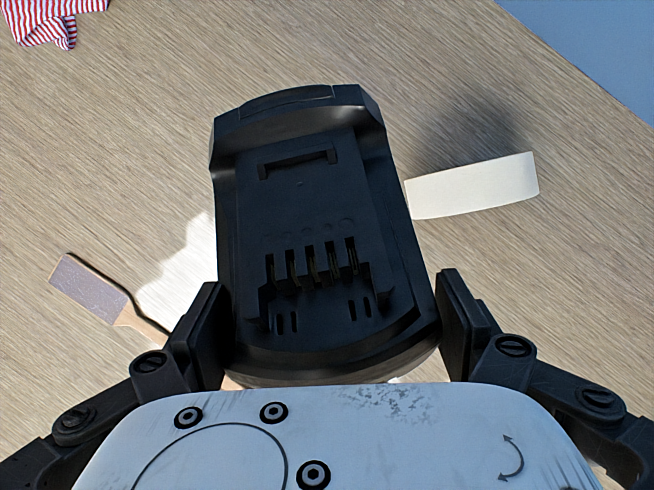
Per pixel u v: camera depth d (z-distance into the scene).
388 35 0.434
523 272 0.451
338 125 0.169
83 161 0.469
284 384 0.144
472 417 0.084
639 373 0.454
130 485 0.075
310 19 0.437
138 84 0.456
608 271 0.445
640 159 0.431
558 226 0.443
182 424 0.087
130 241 0.475
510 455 0.075
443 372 0.468
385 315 0.138
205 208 0.466
